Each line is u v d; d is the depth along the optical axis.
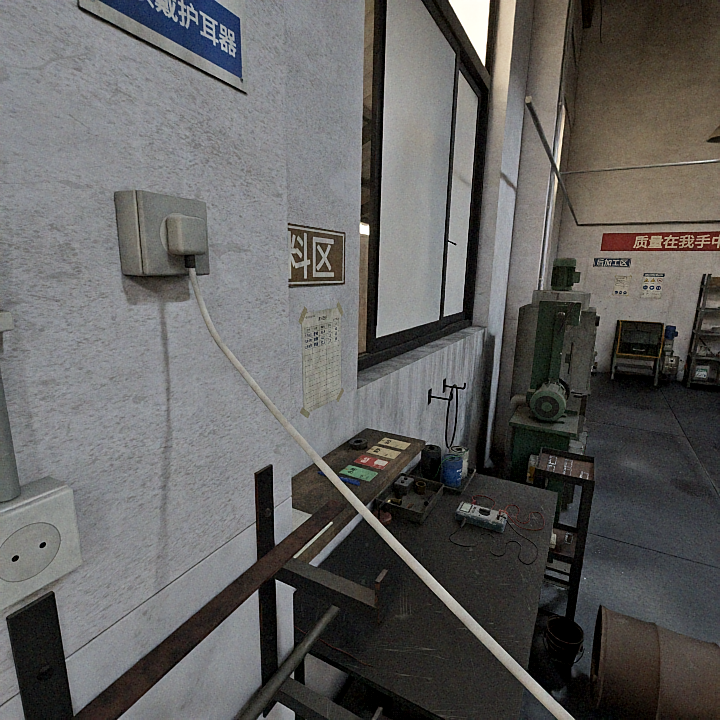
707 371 6.826
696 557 2.719
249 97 0.590
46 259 0.398
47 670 0.432
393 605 1.234
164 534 0.554
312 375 1.257
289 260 1.094
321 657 1.117
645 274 7.215
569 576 2.389
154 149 0.478
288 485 0.786
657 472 3.882
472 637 1.132
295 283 1.128
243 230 0.611
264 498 0.719
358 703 1.597
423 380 2.143
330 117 1.182
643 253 7.180
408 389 1.972
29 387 0.398
